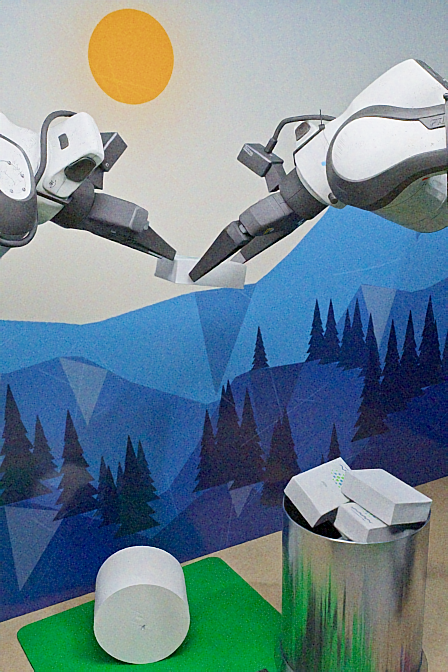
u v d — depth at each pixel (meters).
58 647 1.137
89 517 1.233
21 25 1.011
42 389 1.145
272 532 1.416
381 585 0.950
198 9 1.116
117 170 1.118
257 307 1.284
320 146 0.867
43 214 0.802
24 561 1.198
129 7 1.070
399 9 1.273
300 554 0.980
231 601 1.223
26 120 1.043
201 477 1.314
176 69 1.122
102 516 1.243
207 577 1.287
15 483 1.161
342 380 1.407
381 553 0.937
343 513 1.000
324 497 1.025
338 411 1.420
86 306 1.145
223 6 1.132
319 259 1.319
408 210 0.775
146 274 1.178
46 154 0.764
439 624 1.155
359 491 1.012
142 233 0.890
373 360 1.429
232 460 1.336
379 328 1.418
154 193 1.152
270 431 1.359
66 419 1.174
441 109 0.699
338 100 1.261
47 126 0.769
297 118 0.924
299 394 1.369
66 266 1.117
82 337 1.154
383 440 1.490
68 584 1.244
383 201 0.741
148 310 1.194
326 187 0.873
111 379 1.193
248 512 1.379
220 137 1.180
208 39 1.134
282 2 1.174
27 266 1.091
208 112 1.161
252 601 1.221
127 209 0.828
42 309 1.116
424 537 0.975
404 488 1.009
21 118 1.039
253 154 0.927
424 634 1.135
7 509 1.165
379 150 0.719
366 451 1.476
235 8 1.141
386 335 1.429
